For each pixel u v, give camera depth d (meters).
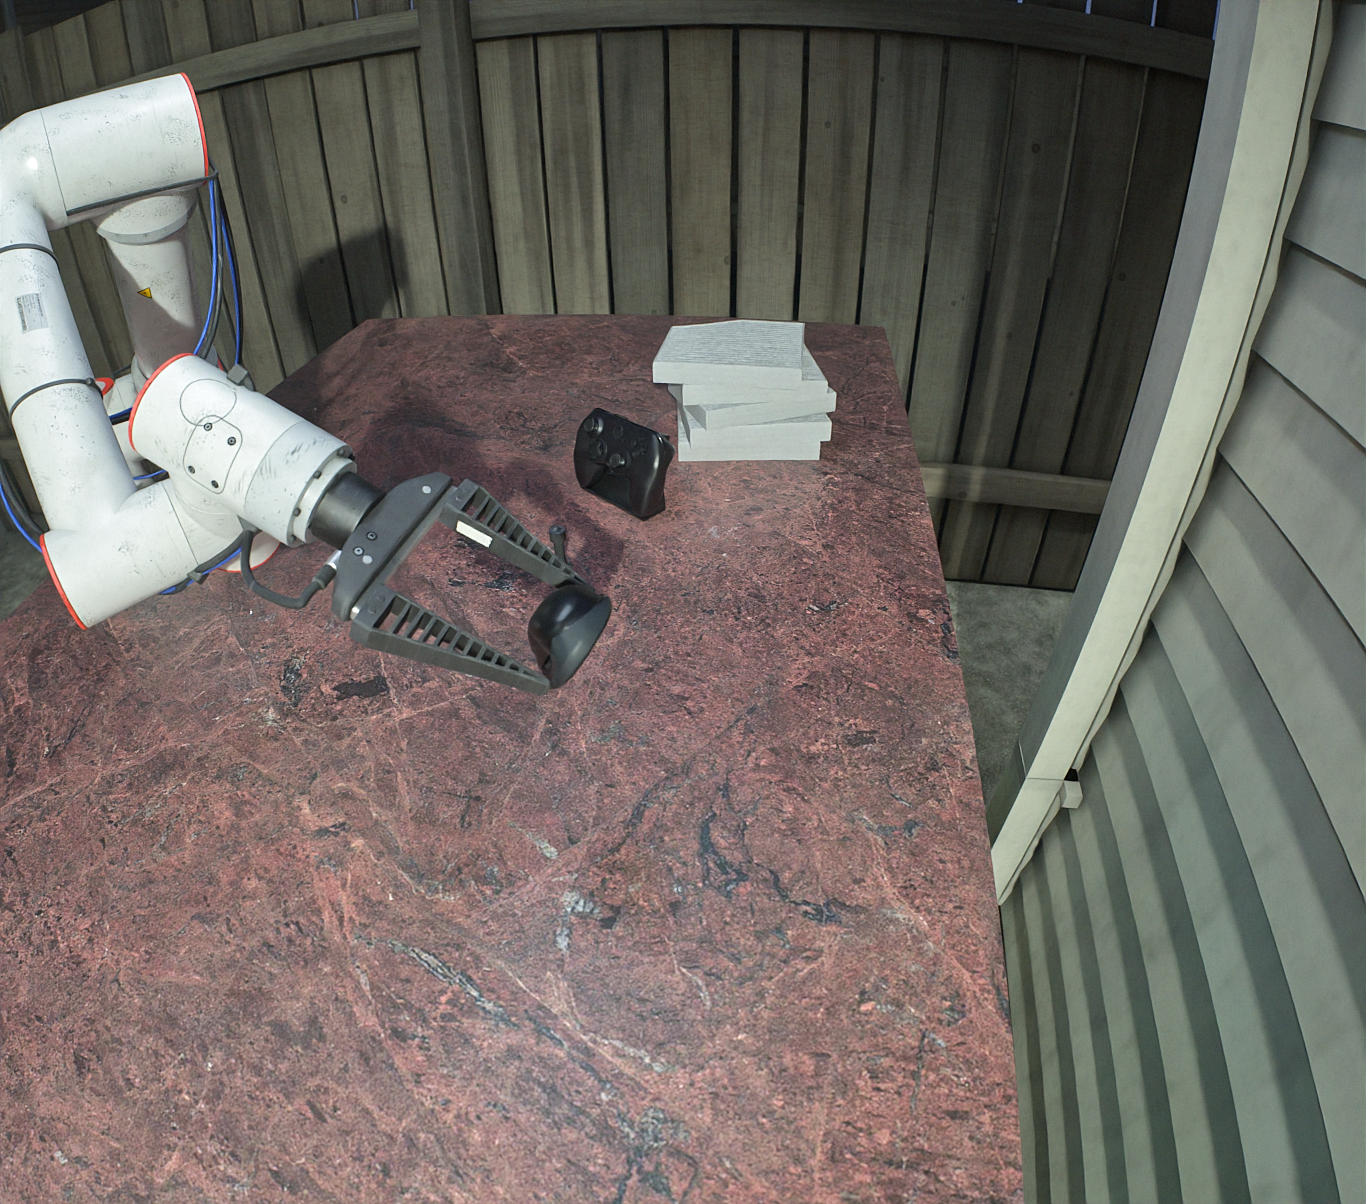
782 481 1.021
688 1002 0.481
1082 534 2.054
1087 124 1.410
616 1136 0.408
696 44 1.446
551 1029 0.464
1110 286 1.623
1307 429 0.542
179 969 0.477
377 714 0.693
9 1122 0.358
